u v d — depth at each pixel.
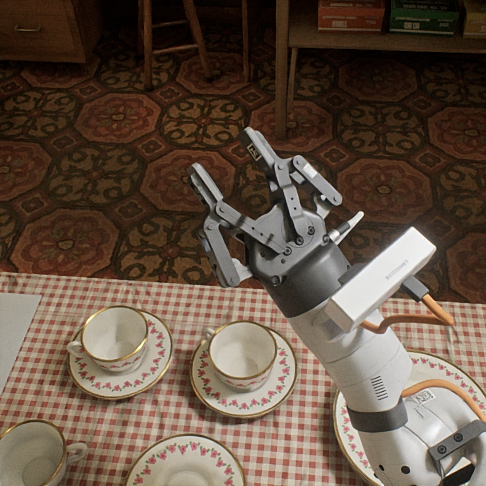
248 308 0.915
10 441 0.740
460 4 2.483
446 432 0.548
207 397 0.799
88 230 2.059
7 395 0.828
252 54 2.772
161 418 0.800
